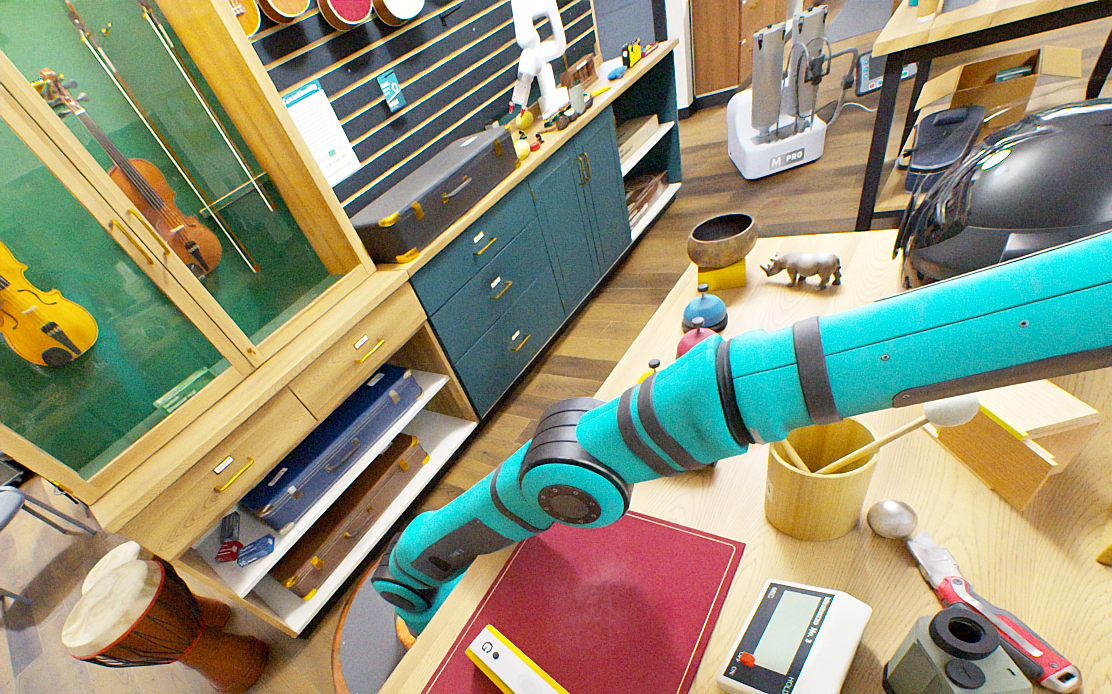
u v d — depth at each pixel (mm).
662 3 3739
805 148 2769
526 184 1982
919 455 552
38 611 2651
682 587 547
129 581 1425
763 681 421
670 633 517
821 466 553
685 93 4107
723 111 4012
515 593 623
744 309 847
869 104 3086
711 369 338
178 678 1907
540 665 546
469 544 676
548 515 508
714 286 912
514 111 2479
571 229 2294
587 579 598
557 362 2419
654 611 540
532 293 2193
